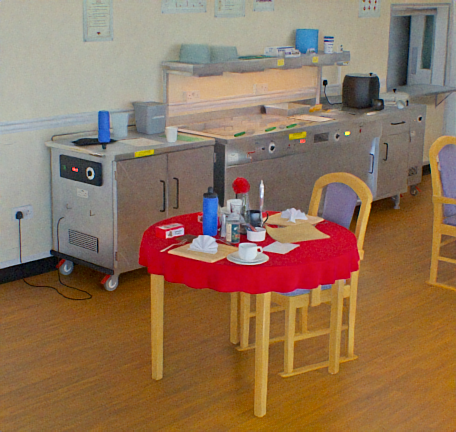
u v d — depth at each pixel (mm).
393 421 4420
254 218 4748
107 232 6022
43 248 6494
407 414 4493
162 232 4606
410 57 11313
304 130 7196
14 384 4740
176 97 7157
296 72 8151
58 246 6305
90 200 6085
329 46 7951
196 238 4419
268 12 7745
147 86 6921
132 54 6760
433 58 10039
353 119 7640
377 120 7931
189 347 5254
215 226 4657
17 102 6121
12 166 6184
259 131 6936
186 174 6329
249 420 4405
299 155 7251
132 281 6359
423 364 5080
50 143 6074
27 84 6152
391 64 11231
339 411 4512
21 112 6158
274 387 4763
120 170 5892
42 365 4976
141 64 6840
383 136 8068
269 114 7795
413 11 9559
